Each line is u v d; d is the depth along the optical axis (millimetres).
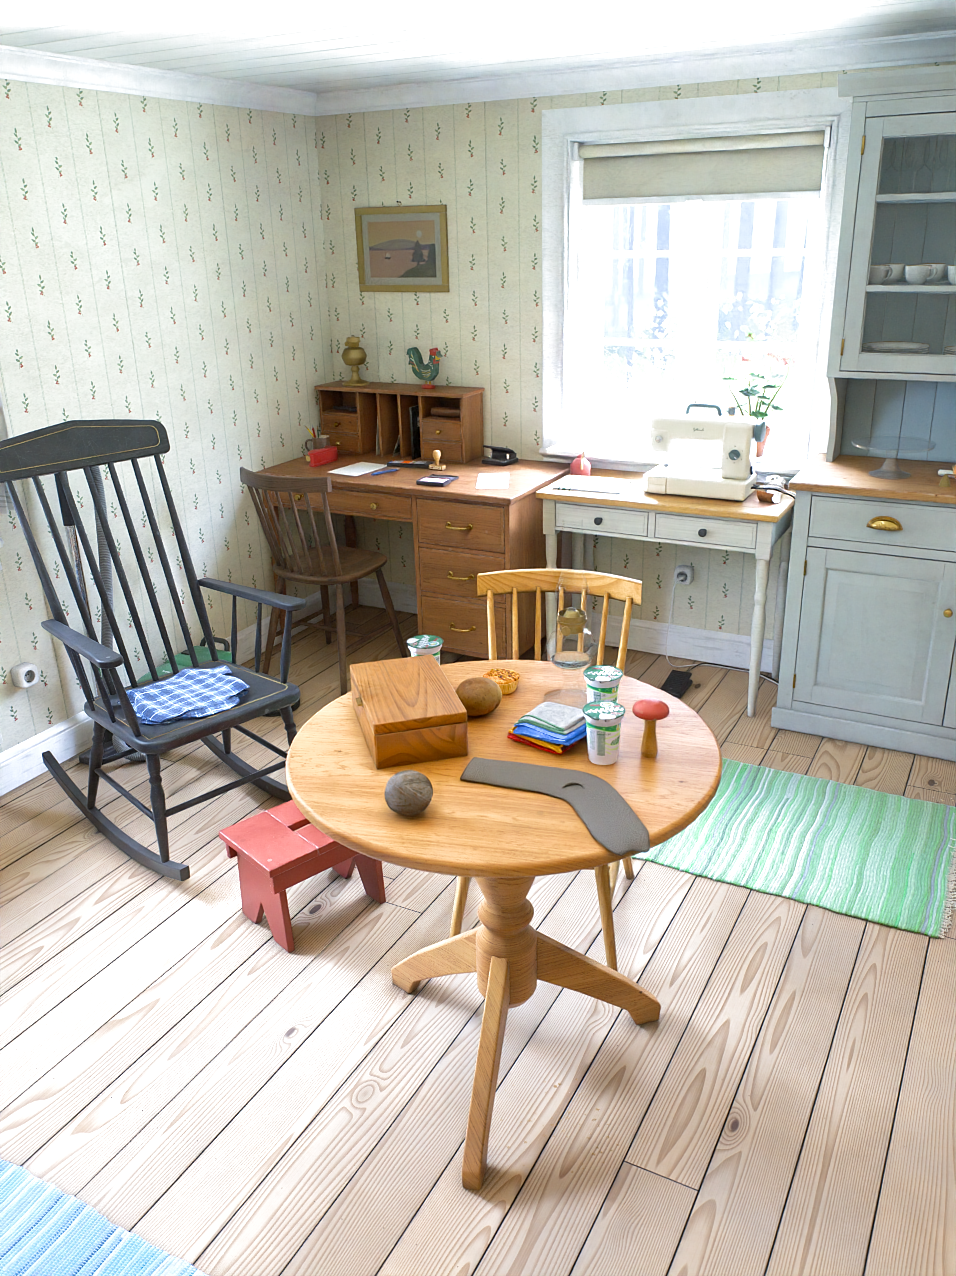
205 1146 1998
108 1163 1968
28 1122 2064
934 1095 2068
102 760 3027
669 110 3480
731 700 3778
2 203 2975
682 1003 2329
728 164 3519
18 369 3105
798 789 3172
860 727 3419
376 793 1767
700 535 3462
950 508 3071
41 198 3084
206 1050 2234
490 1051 1960
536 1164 1941
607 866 2349
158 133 3436
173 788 3288
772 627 3947
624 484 3727
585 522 3683
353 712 2063
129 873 2856
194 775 3363
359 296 4299
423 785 1672
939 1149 1949
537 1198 1874
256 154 3858
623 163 3678
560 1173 1922
